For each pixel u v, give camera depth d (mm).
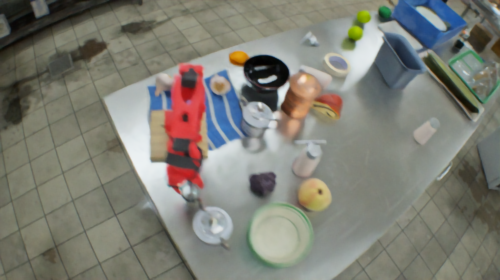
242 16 2402
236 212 713
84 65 1901
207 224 606
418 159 883
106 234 1385
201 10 2373
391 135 912
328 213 746
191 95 613
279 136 839
